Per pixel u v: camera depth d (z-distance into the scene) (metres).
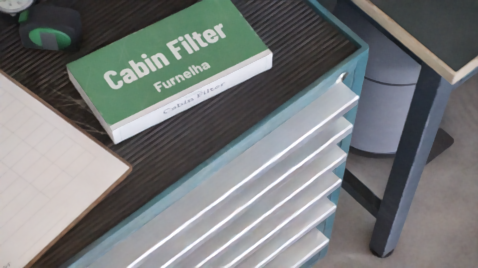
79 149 1.591
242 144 1.606
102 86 1.594
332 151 1.844
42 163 1.581
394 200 2.268
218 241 1.776
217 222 1.682
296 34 1.680
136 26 1.684
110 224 1.549
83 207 1.553
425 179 2.621
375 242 2.494
